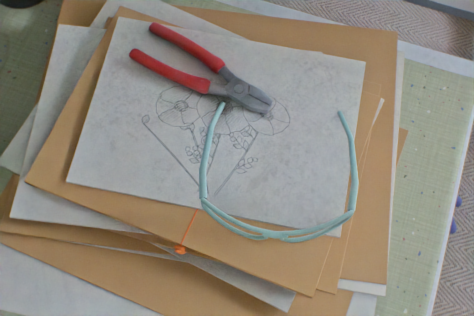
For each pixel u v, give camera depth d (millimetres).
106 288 617
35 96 699
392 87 692
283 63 673
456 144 680
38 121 660
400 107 687
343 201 617
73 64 685
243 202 616
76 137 645
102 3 731
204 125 646
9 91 702
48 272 626
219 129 645
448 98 700
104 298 616
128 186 622
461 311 1514
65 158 636
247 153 635
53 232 630
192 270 624
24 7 735
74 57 688
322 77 667
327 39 714
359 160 637
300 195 619
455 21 1814
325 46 711
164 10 722
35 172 631
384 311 615
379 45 712
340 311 610
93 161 631
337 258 612
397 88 695
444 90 702
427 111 695
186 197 618
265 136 642
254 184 623
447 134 685
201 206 614
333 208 614
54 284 621
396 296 621
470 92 701
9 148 658
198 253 613
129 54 666
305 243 605
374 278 615
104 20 716
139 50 666
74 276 624
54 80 678
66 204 627
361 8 1829
